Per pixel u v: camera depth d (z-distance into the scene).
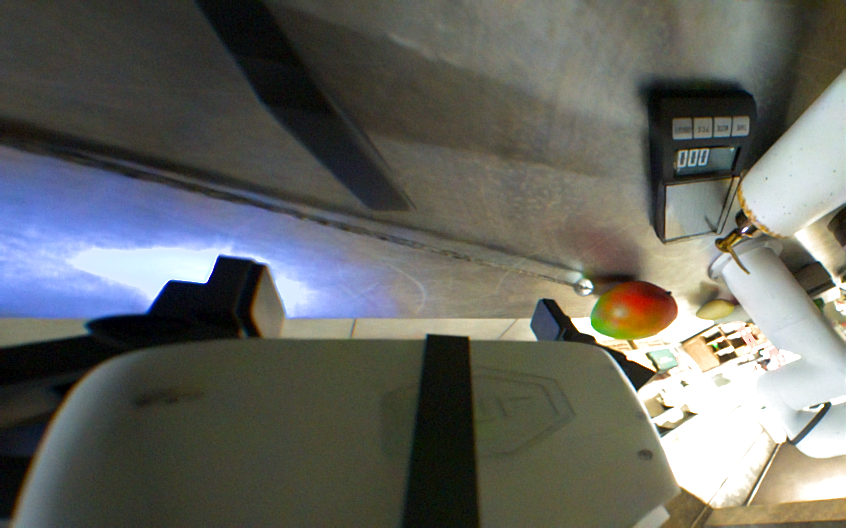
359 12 0.077
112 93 0.074
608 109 0.127
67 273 0.106
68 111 0.074
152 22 0.067
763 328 0.367
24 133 0.074
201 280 0.128
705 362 4.620
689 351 4.708
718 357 4.633
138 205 0.096
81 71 0.069
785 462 4.279
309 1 0.073
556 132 0.128
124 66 0.071
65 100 0.072
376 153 0.088
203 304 0.067
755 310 0.358
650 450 0.090
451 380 0.070
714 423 4.127
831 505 2.356
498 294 0.232
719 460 3.713
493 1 0.084
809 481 3.438
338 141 0.071
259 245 0.124
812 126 0.142
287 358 0.059
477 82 0.101
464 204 0.144
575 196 0.167
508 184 0.143
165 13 0.067
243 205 0.104
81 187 0.087
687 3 0.103
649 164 0.166
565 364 0.101
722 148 0.161
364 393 0.060
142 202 0.096
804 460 4.077
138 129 0.081
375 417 0.058
